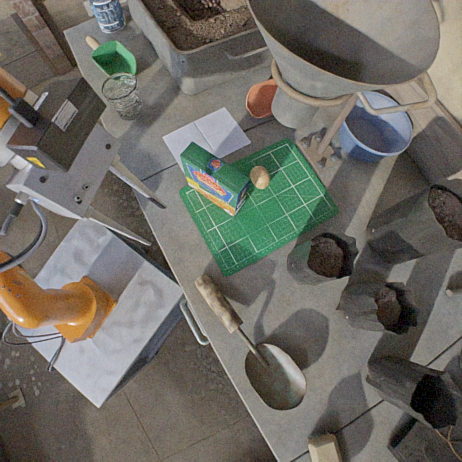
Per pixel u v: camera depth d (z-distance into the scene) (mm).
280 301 527
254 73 670
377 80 251
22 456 1105
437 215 390
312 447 421
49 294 465
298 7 271
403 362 430
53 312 460
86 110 176
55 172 226
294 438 461
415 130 560
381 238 495
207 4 639
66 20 1401
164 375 1216
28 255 256
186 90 633
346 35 285
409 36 238
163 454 1120
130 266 705
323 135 621
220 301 489
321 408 475
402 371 398
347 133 553
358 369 492
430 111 502
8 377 1195
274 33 272
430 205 395
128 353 650
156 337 1054
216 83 646
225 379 1213
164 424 1156
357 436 459
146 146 613
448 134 491
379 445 454
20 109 148
